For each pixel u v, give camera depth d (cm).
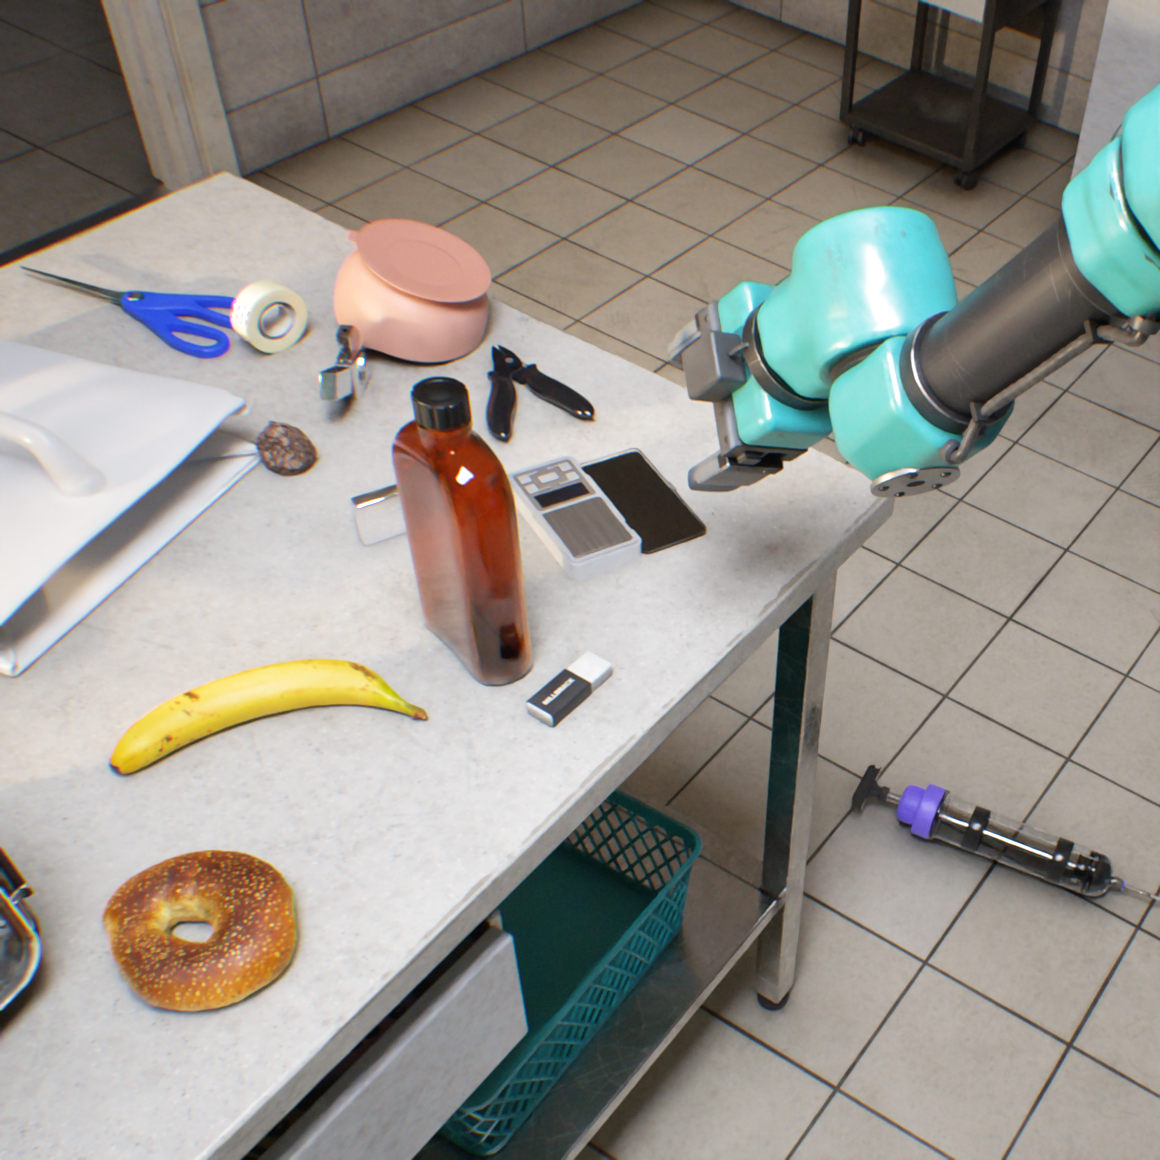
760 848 185.0
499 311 123.8
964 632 217.8
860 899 181.6
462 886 83.5
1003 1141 161.6
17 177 268.9
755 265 281.8
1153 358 277.6
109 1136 71.0
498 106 312.6
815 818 189.6
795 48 353.0
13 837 81.8
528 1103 129.8
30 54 301.3
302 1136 81.8
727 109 325.9
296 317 115.4
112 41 309.8
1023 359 64.9
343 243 127.8
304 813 85.6
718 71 338.6
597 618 99.9
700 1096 160.5
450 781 88.6
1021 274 62.3
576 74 327.9
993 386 67.6
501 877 85.0
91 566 96.5
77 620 93.2
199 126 264.4
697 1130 157.7
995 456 249.3
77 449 98.3
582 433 113.8
